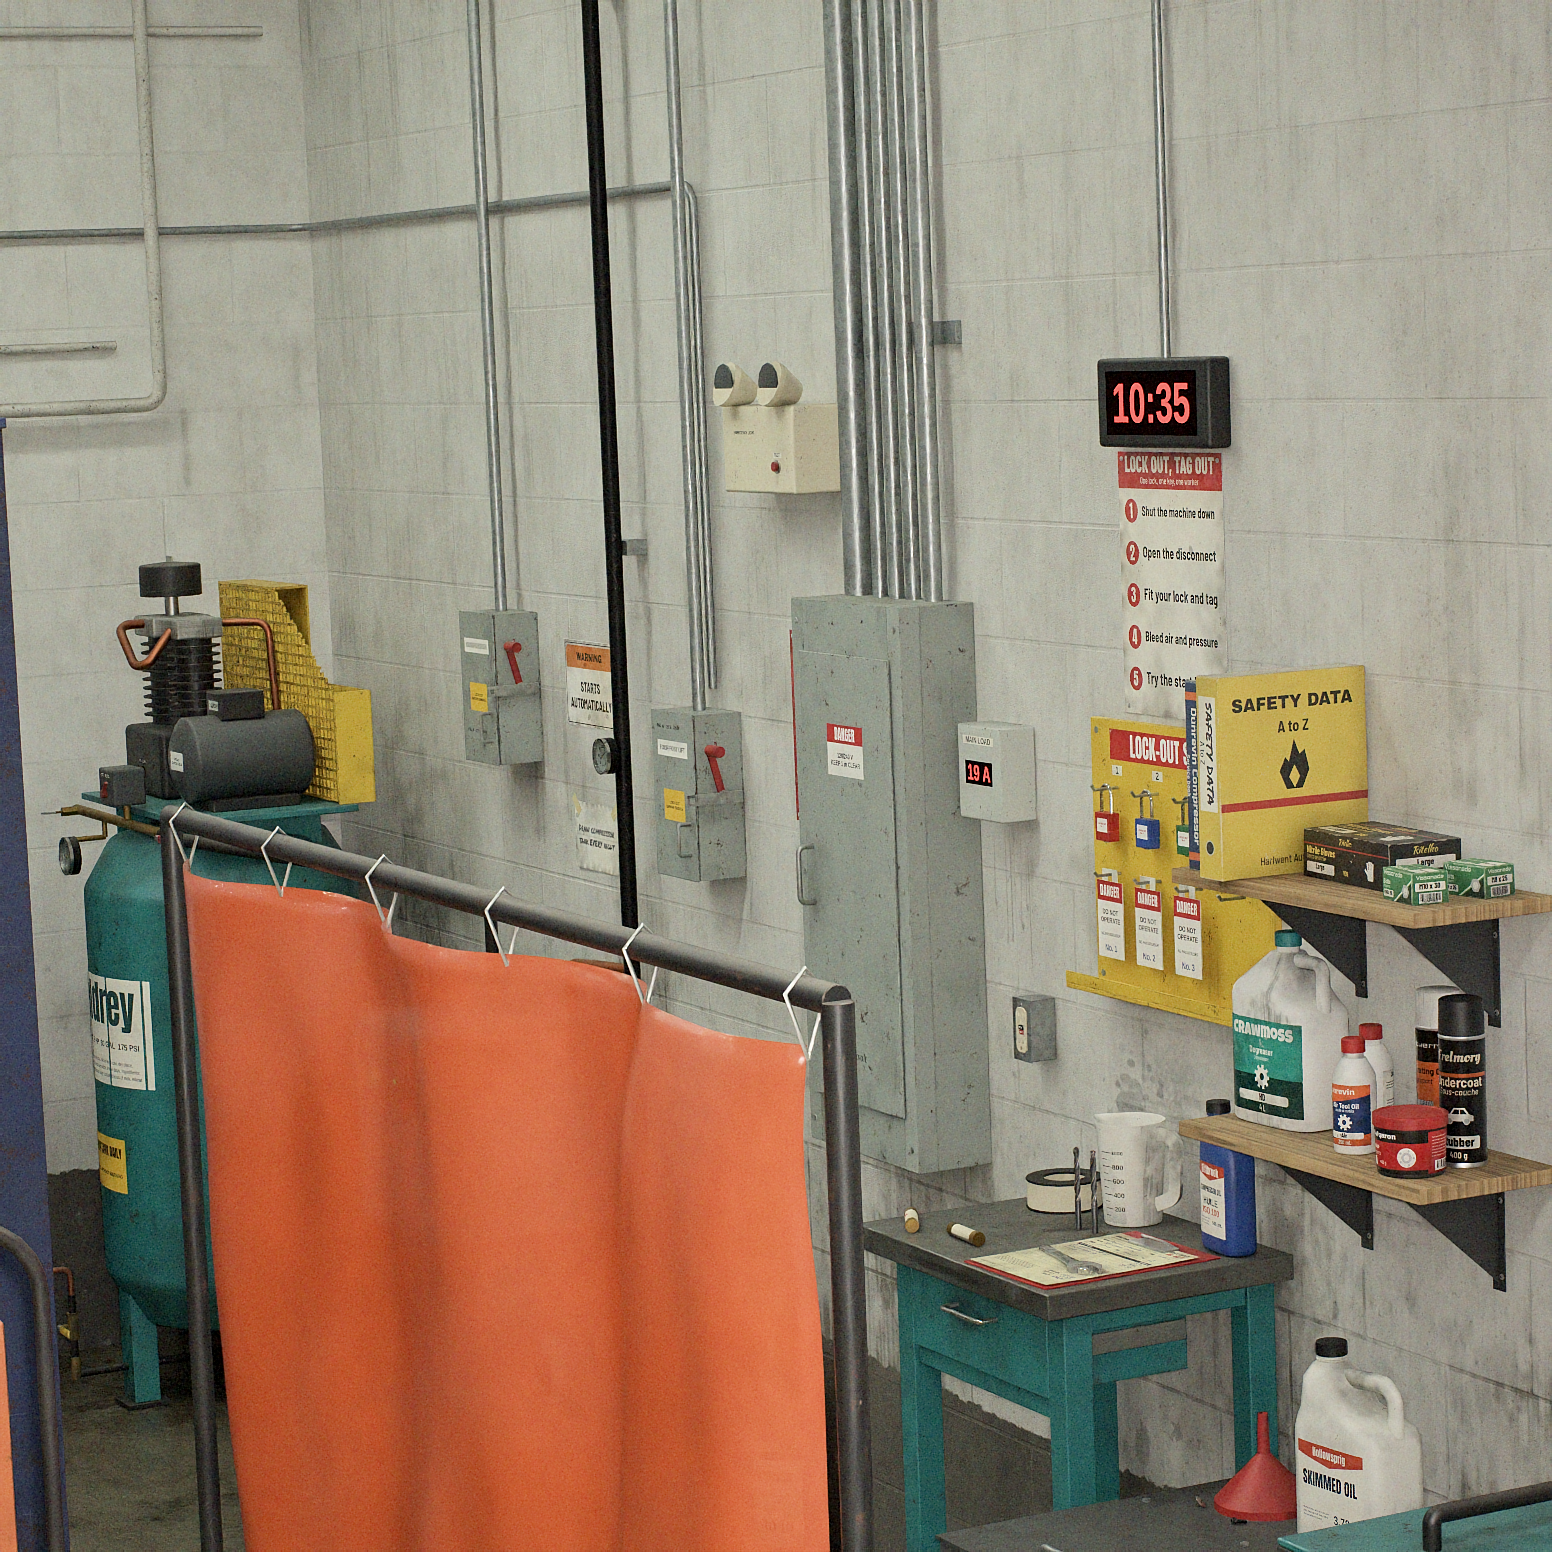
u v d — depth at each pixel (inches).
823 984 114.91
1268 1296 242.55
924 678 268.78
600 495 322.09
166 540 370.81
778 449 285.06
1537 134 212.46
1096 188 251.82
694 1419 122.70
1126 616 252.84
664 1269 123.72
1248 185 236.84
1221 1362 250.61
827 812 278.54
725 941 308.67
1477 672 221.14
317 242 373.34
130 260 367.06
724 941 308.82
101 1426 346.51
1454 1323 228.28
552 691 333.96
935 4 267.73
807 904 280.93
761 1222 118.55
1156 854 251.24
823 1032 114.48
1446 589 223.00
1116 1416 260.39
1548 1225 219.73
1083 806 259.65
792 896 297.86
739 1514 120.40
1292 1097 229.94
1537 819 217.50
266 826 346.29
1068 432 257.32
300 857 151.96
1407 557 225.99
